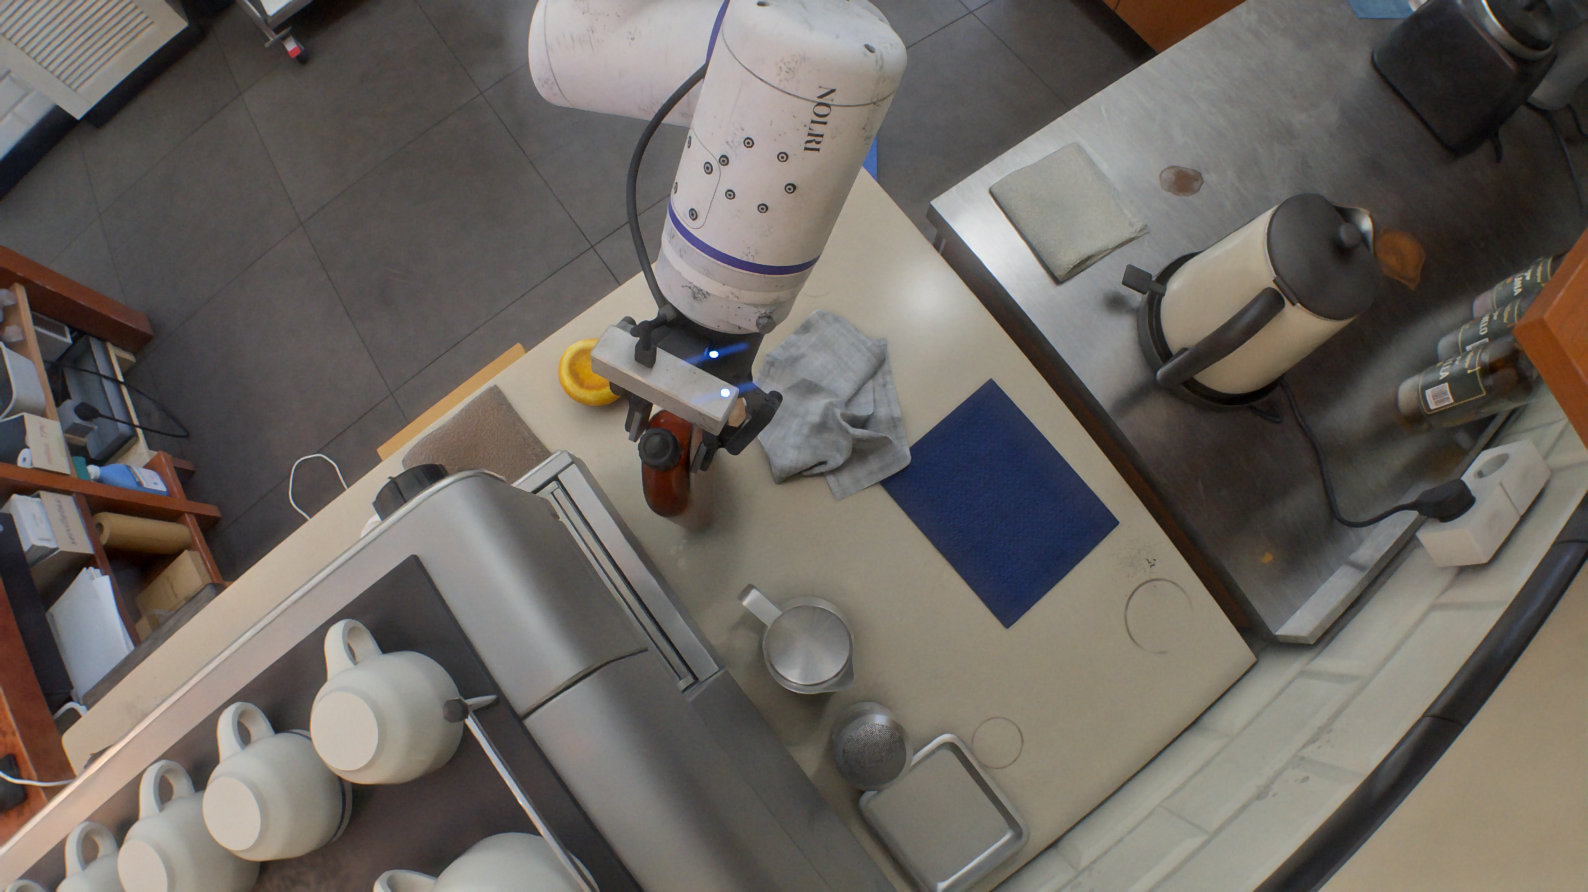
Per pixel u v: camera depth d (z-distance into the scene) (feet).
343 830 1.078
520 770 1.103
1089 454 2.602
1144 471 2.564
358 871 1.067
